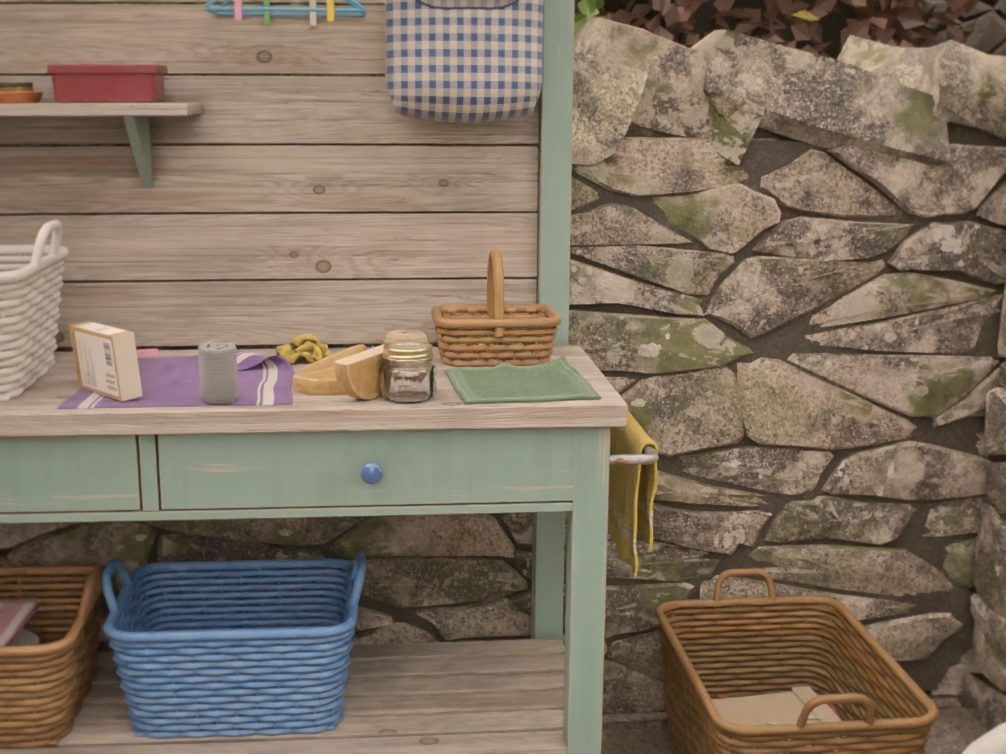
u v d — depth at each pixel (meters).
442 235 2.353
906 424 2.625
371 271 2.354
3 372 1.917
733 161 2.457
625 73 2.386
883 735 2.107
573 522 1.999
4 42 2.206
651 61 2.407
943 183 2.499
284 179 2.303
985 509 2.626
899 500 2.664
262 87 2.265
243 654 2.061
